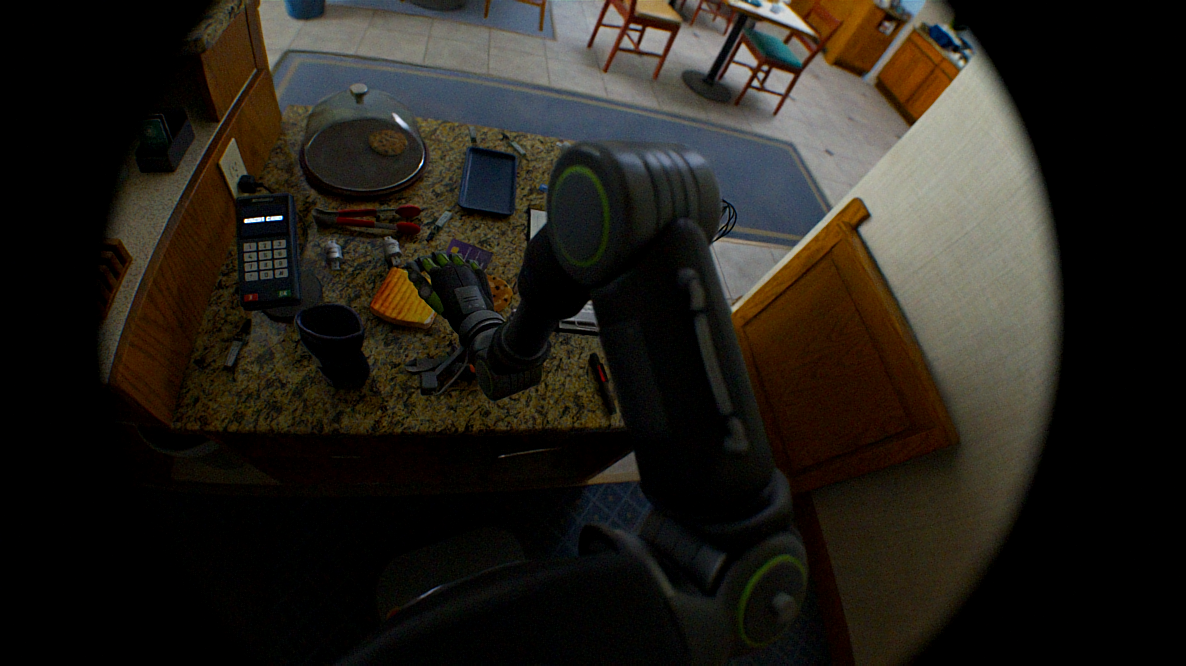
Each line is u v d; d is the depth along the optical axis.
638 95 2.898
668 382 0.234
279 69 2.073
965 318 1.024
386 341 0.689
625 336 0.244
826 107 3.930
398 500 1.221
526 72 2.663
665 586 0.217
